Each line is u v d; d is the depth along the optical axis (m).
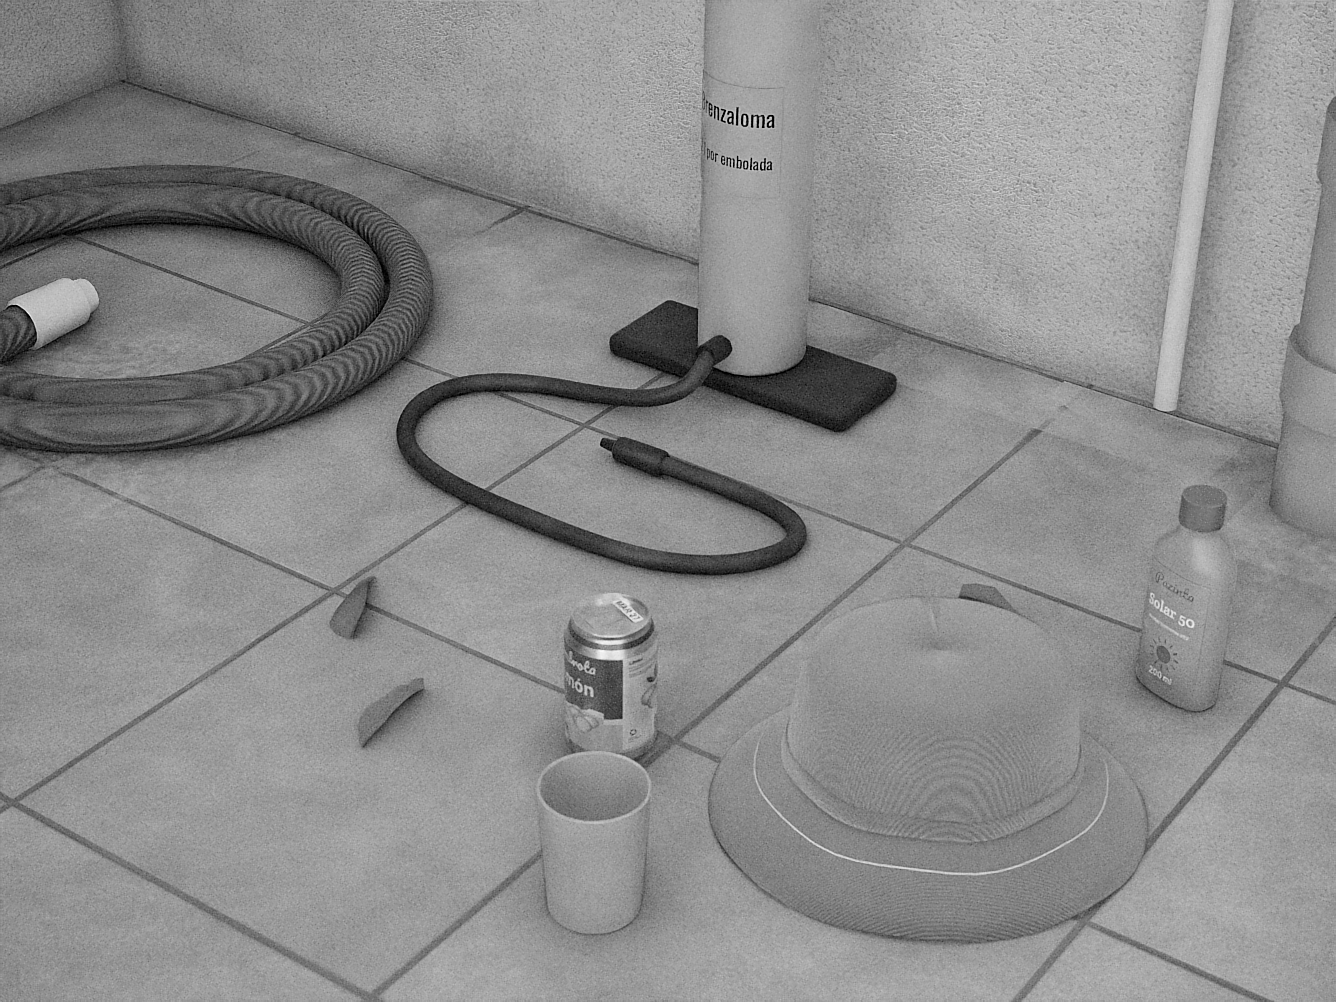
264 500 1.998
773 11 1.968
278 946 1.529
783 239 2.081
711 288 2.121
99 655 1.802
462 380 2.151
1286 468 1.972
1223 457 2.081
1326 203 1.857
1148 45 2.012
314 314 2.291
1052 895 1.555
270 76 2.662
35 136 2.654
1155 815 1.656
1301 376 1.917
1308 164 1.973
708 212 2.089
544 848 1.527
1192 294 2.090
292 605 1.864
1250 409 2.105
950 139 2.169
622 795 1.557
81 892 1.571
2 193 2.429
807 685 1.585
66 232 2.432
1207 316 2.090
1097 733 1.736
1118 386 2.176
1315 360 1.906
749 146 2.030
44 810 1.644
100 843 1.614
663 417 2.128
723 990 1.500
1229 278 2.061
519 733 1.726
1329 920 1.565
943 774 1.533
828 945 1.537
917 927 1.538
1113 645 1.832
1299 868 1.609
